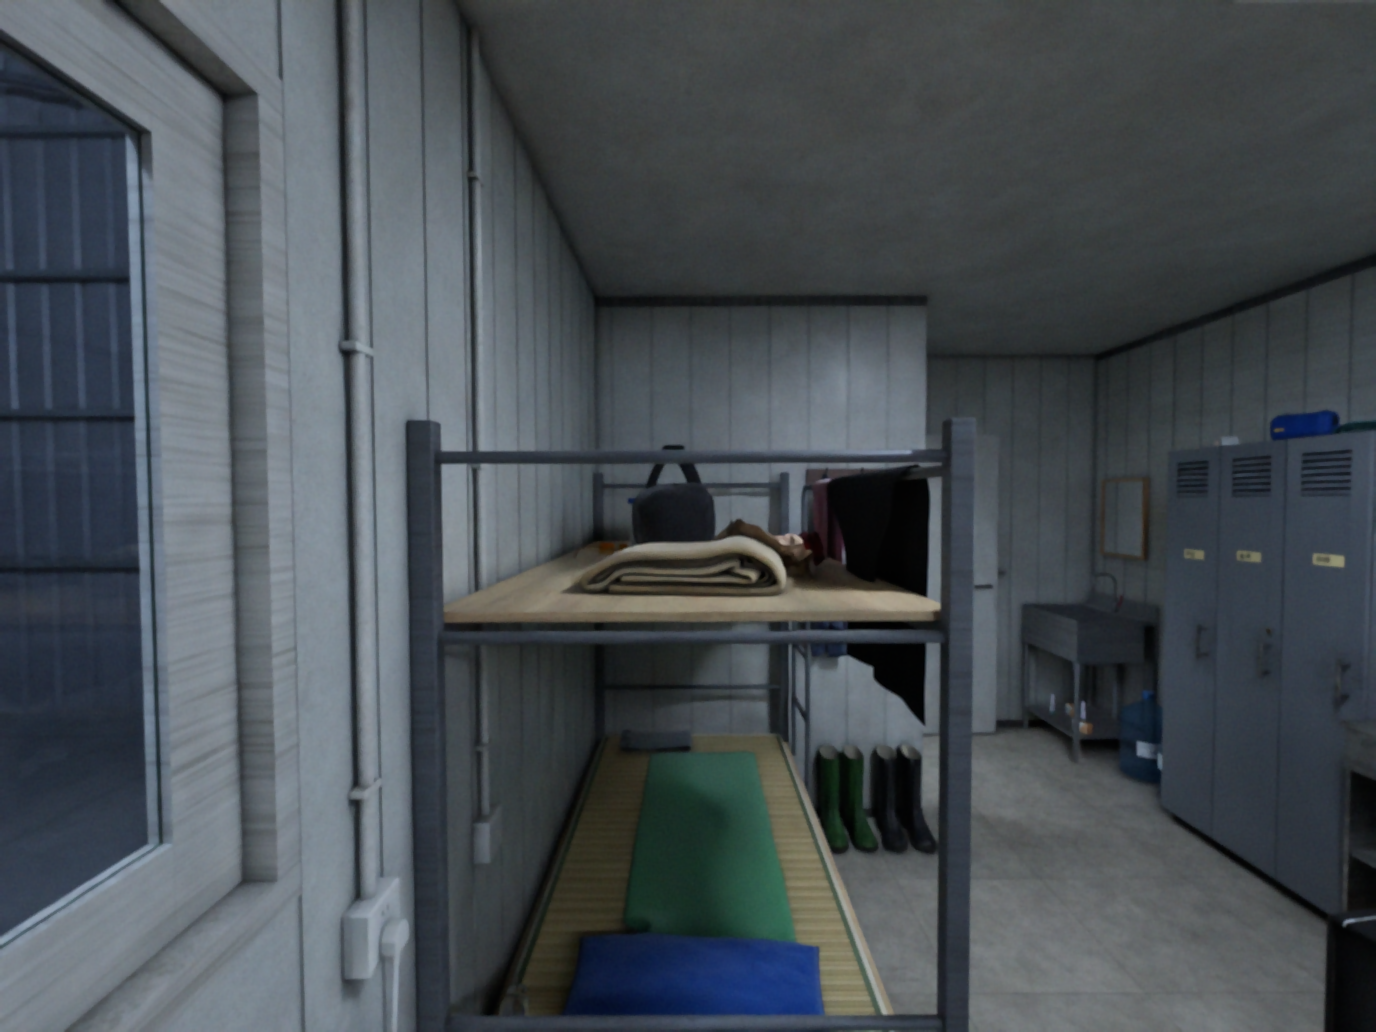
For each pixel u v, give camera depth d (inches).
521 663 66.21
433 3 43.99
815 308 117.76
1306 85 58.09
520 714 65.64
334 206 31.67
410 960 39.89
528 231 69.57
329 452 31.16
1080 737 145.45
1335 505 87.46
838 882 73.38
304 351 29.17
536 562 72.64
